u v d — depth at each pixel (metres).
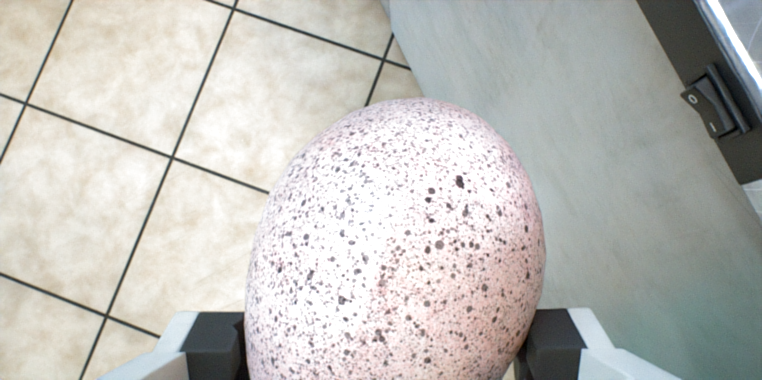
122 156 1.141
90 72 1.166
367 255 0.102
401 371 0.102
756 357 0.333
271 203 0.119
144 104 1.153
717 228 0.313
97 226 1.124
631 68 0.325
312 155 0.116
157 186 1.130
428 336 0.101
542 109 0.486
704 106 0.220
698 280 0.358
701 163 0.300
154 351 0.115
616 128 0.374
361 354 0.101
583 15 0.350
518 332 0.113
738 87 0.207
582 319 0.124
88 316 1.102
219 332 0.121
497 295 0.106
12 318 1.107
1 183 1.143
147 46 1.169
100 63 1.168
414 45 0.889
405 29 0.901
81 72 1.167
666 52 0.239
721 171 0.287
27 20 1.187
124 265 1.112
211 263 1.106
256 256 0.117
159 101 1.153
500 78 0.557
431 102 0.124
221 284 1.100
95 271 1.113
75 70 1.168
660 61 0.296
